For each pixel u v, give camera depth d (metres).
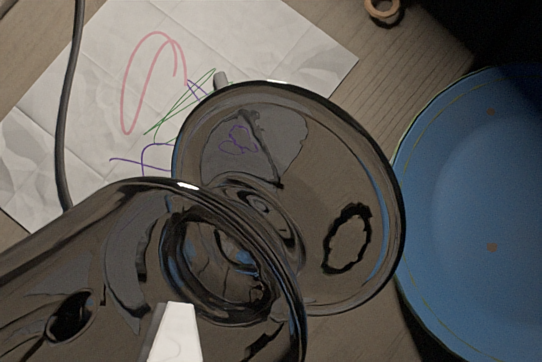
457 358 0.551
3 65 0.578
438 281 0.543
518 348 0.534
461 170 0.562
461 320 0.537
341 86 0.584
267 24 0.590
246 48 0.586
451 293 0.543
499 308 0.545
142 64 0.580
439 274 0.545
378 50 0.591
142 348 0.120
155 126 0.572
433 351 0.552
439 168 0.560
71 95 0.574
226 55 0.584
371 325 0.553
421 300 0.533
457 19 0.598
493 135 0.568
